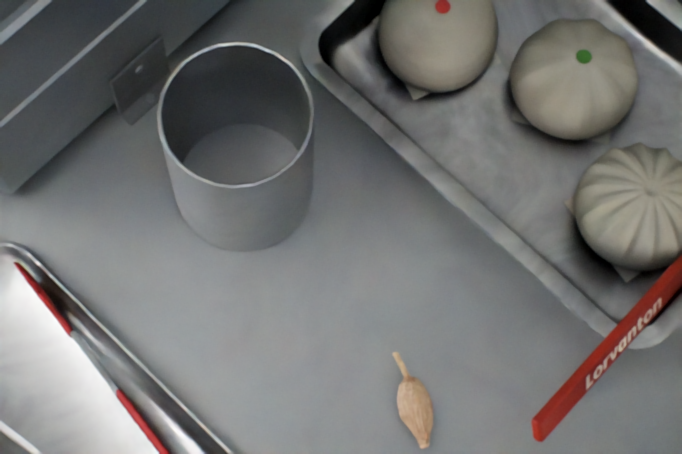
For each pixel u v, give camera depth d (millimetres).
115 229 859
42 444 817
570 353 838
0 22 706
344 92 853
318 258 854
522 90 856
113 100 861
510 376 834
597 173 834
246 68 797
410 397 814
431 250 856
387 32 863
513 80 865
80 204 863
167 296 847
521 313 845
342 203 865
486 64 871
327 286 849
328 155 874
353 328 842
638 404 830
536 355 838
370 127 847
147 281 849
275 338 840
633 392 832
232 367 834
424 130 876
